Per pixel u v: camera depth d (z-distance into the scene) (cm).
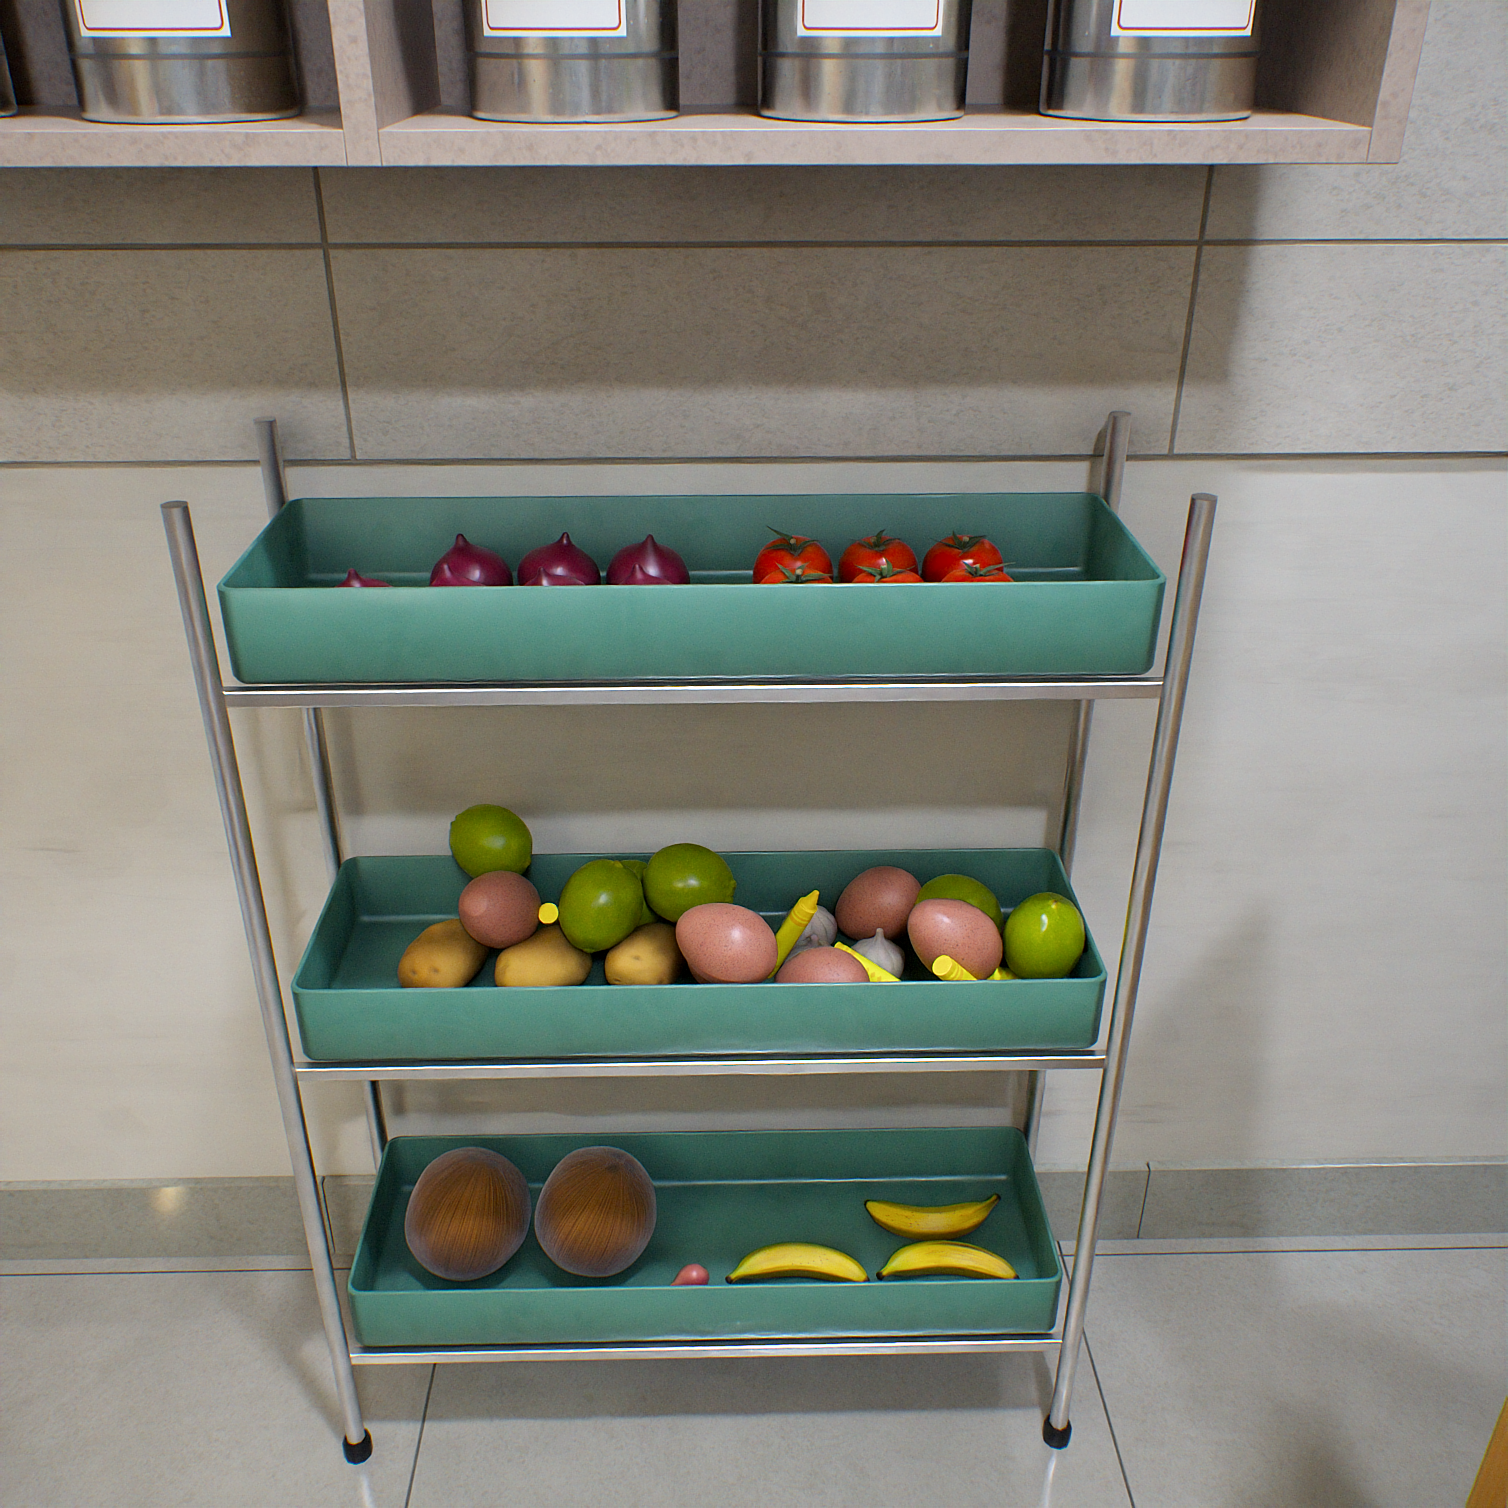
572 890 105.8
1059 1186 138.3
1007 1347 116.9
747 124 76.7
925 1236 124.9
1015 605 86.5
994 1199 127.3
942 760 117.0
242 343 99.2
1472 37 91.9
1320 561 109.5
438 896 116.4
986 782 118.1
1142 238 97.3
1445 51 92.3
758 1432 122.8
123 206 94.8
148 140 73.6
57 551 106.8
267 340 99.1
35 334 98.5
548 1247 118.3
